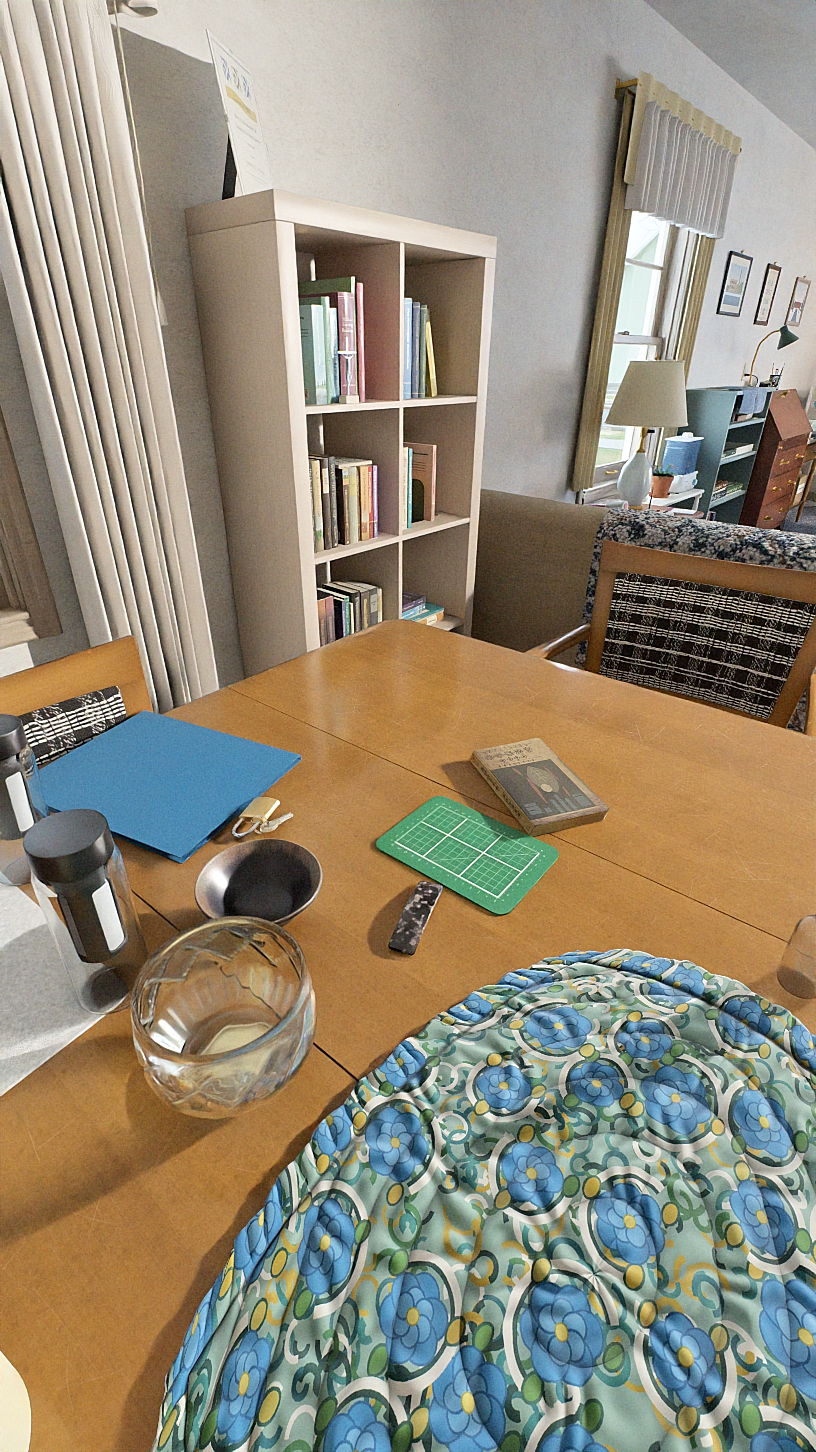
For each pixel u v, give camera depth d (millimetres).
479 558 2527
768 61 2931
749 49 2818
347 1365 361
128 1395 354
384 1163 452
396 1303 385
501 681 1137
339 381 1632
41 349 1326
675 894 686
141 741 937
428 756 921
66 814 510
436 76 1873
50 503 1488
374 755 923
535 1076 506
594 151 2520
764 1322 377
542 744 919
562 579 2315
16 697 909
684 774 884
